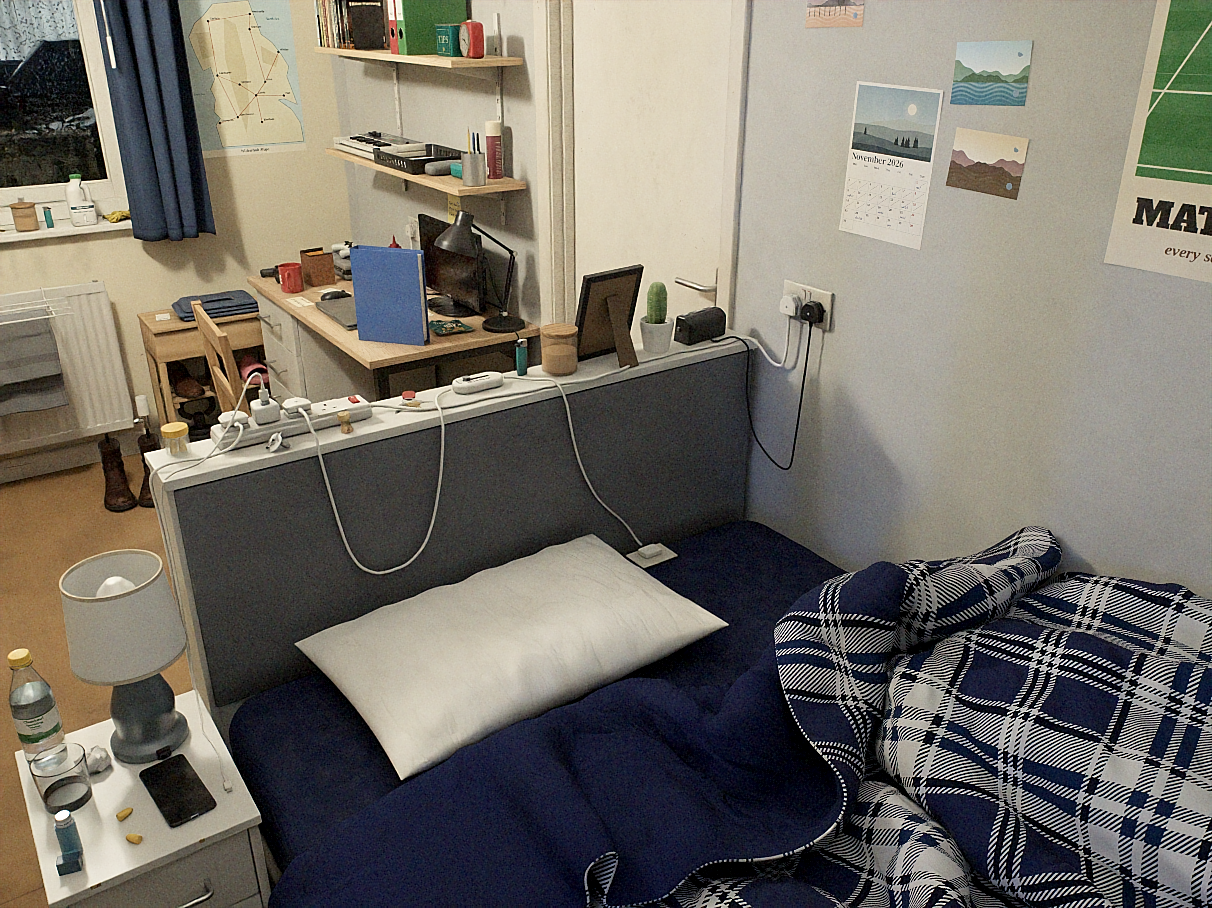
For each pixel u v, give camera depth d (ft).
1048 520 6.080
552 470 6.992
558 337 6.835
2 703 8.686
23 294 11.777
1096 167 5.327
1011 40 5.551
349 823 4.818
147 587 5.079
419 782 5.020
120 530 11.520
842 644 5.319
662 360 7.288
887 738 5.080
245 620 6.010
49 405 11.807
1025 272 5.815
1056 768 4.583
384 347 10.012
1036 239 5.709
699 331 7.607
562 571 6.516
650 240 9.090
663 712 5.208
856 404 7.159
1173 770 4.372
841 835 4.847
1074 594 5.519
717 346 7.575
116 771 5.382
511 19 9.707
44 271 12.139
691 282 8.447
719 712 5.221
